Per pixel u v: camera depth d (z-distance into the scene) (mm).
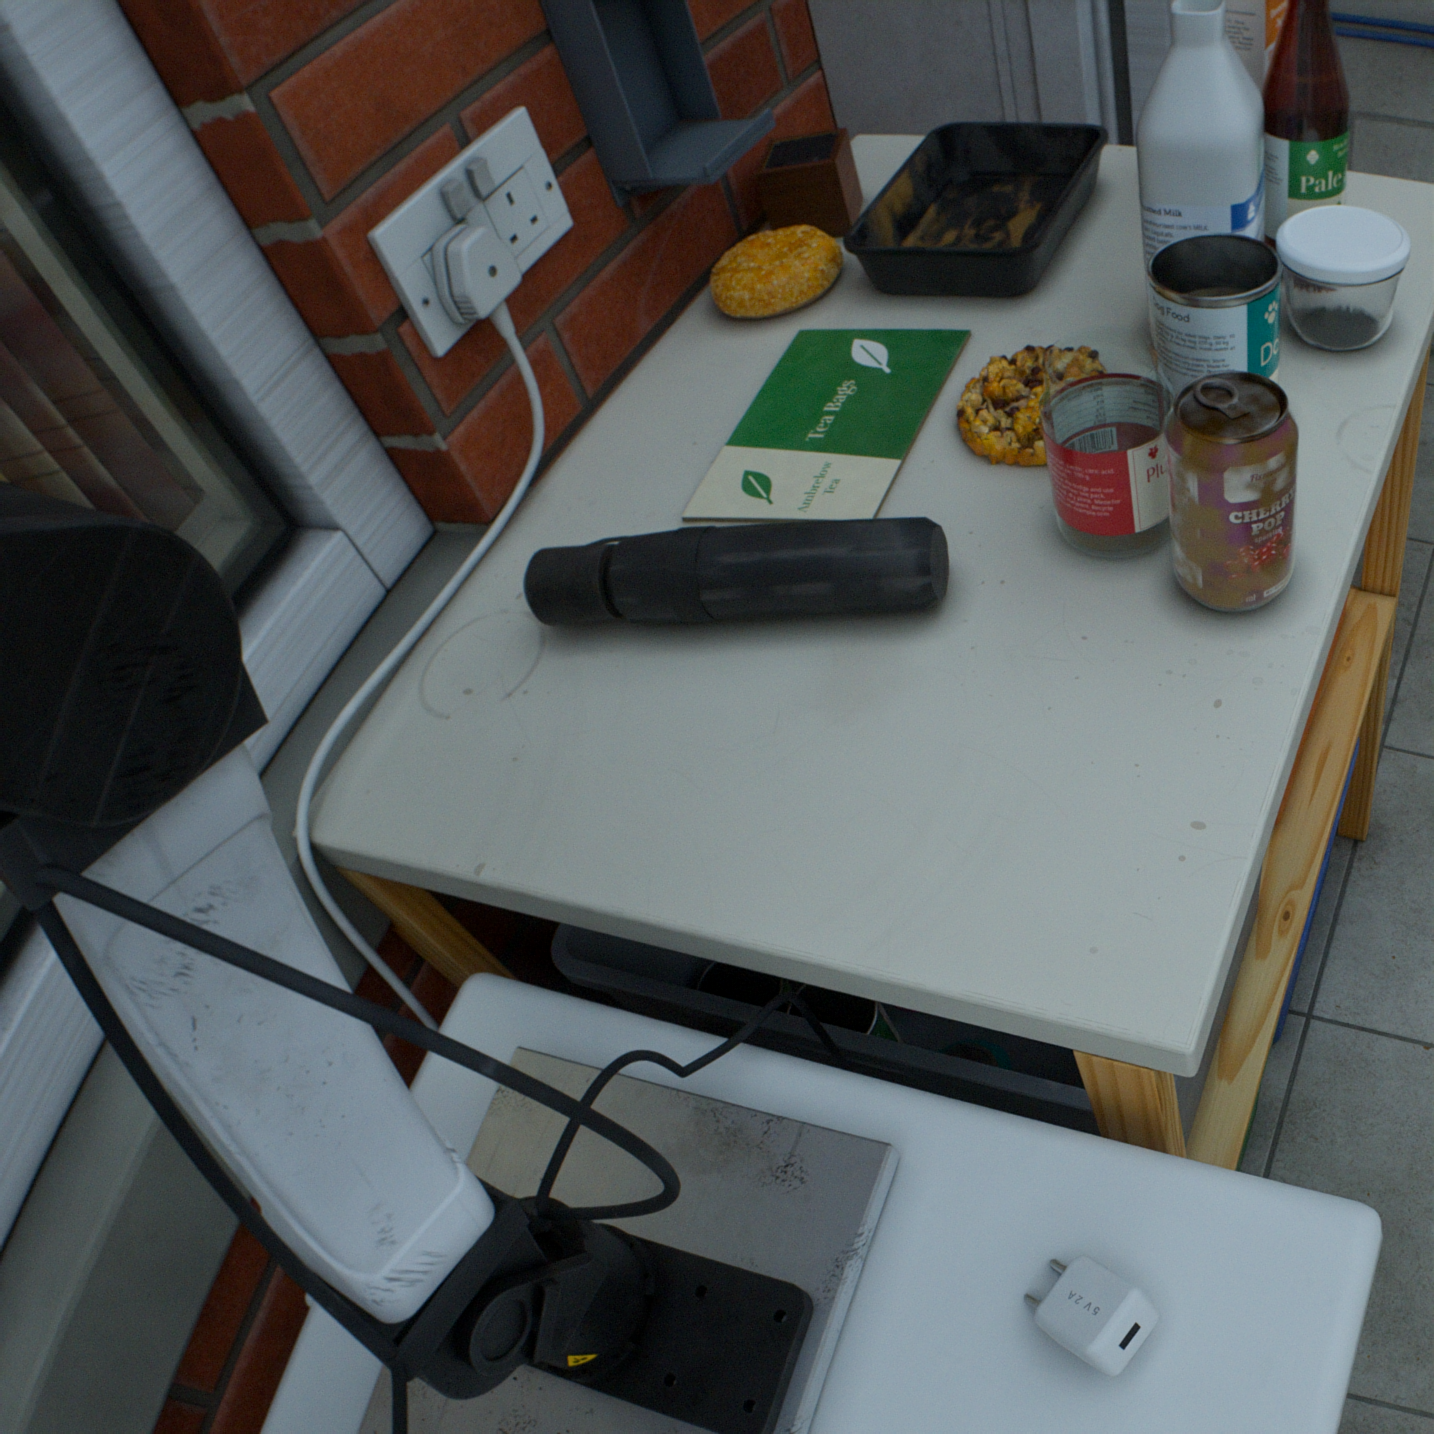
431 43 463
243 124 390
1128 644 609
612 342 698
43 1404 438
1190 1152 971
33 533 150
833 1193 519
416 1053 707
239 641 202
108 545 165
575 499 664
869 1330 513
